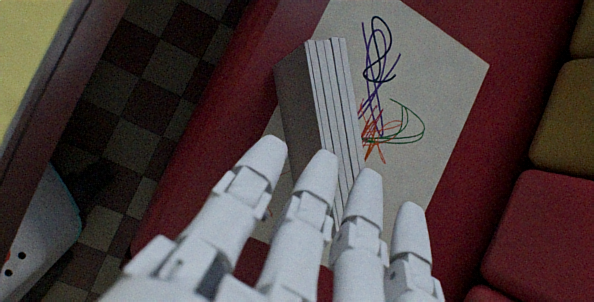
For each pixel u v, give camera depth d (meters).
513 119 0.488
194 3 0.788
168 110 0.788
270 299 0.066
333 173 0.124
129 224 0.779
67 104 0.101
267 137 0.119
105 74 0.745
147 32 0.764
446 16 0.445
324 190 0.113
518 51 0.483
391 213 0.440
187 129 0.381
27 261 0.399
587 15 0.414
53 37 0.081
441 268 0.469
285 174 0.398
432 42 0.441
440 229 0.464
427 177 0.452
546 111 0.415
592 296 0.297
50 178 0.503
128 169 0.771
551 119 0.403
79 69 0.096
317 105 0.271
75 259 0.750
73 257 0.694
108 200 0.763
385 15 0.420
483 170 0.478
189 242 0.067
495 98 0.476
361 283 0.087
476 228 0.481
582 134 0.365
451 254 0.472
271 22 0.383
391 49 0.426
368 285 0.087
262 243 0.396
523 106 0.492
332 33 0.403
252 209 0.089
